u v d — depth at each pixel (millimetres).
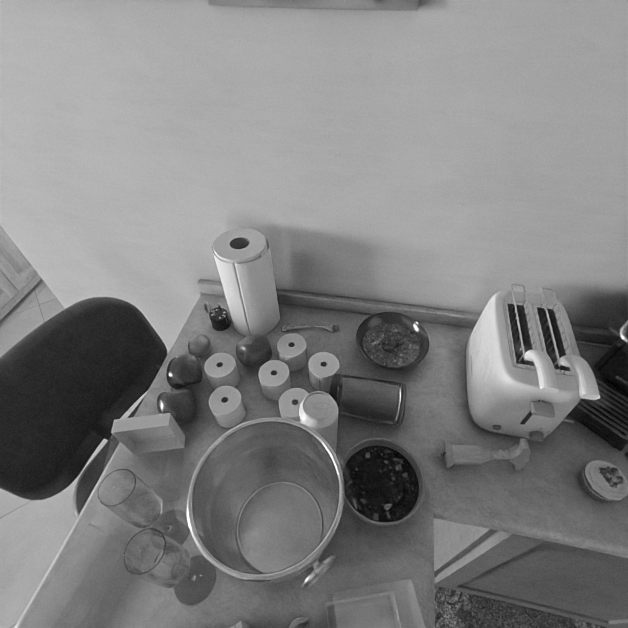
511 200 710
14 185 901
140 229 933
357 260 884
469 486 707
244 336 946
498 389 681
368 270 900
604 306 854
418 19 540
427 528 662
